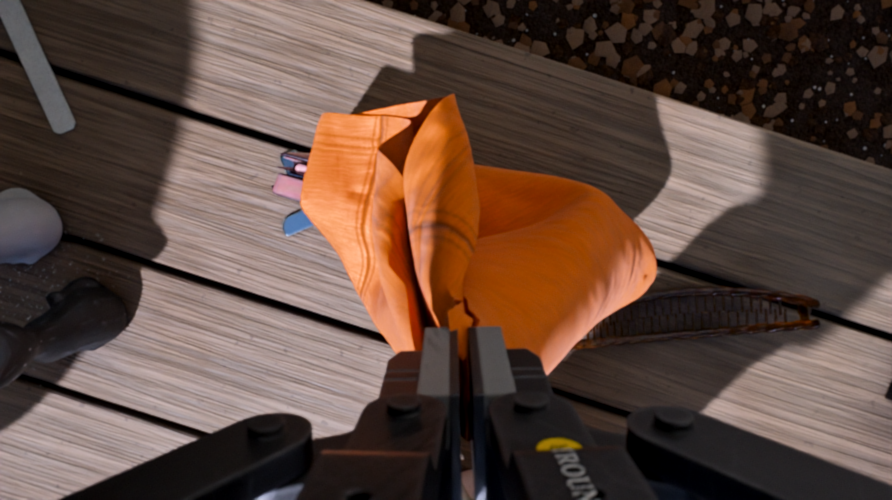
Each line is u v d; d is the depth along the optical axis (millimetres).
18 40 429
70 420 462
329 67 427
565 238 245
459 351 126
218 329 451
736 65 947
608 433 96
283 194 317
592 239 257
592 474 67
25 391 460
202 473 78
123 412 463
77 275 449
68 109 433
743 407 446
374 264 331
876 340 438
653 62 950
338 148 321
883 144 954
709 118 424
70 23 428
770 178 427
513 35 951
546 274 215
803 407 445
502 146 430
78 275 449
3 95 435
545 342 191
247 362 453
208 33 427
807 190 428
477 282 186
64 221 445
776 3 935
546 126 427
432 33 422
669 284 438
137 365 455
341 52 426
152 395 458
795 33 935
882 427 445
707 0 935
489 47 422
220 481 77
